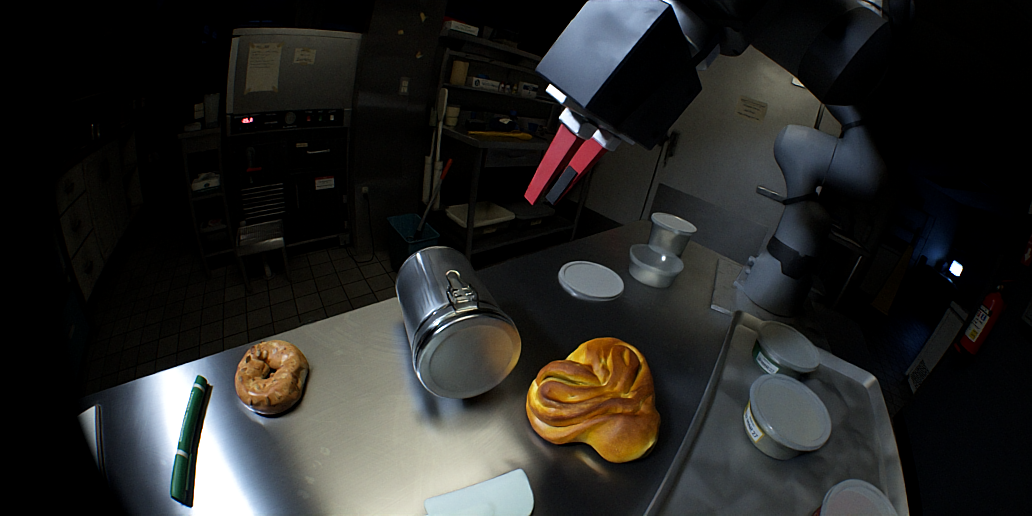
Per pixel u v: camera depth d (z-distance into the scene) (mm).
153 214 880
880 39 139
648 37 128
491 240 1995
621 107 162
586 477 228
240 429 123
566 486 215
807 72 196
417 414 235
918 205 4519
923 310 3840
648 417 262
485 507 172
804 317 595
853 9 144
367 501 143
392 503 151
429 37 1509
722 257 845
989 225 3145
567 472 228
